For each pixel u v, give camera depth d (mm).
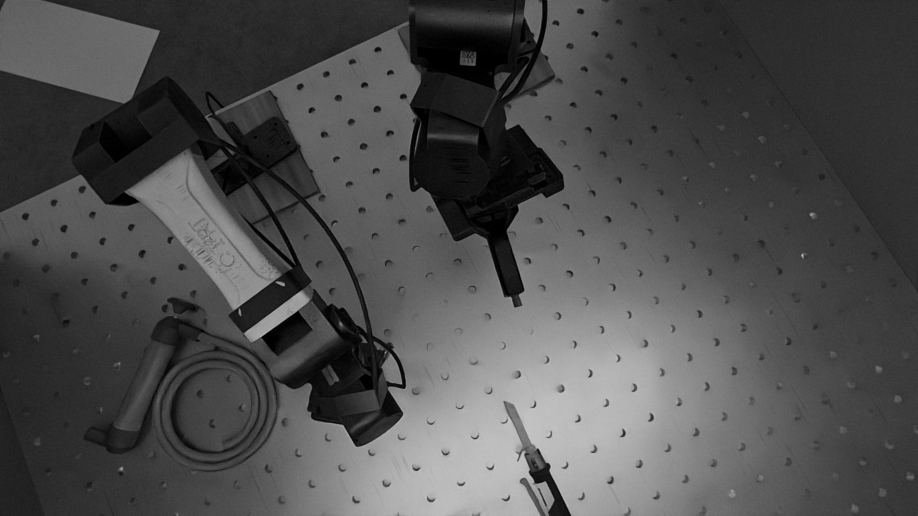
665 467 781
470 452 788
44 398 808
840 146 829
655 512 770
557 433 792
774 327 817
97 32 1903
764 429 790
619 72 897
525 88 882
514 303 575
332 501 777
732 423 792
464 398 802
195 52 1888
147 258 847
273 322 455
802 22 788
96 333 826
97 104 1855
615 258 839
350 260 843
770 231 844
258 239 479
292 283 457
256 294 448
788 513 768
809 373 804
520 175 475
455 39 360
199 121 475
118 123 461
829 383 801
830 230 844
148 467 789
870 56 717
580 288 831
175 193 424
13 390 811
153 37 1897
